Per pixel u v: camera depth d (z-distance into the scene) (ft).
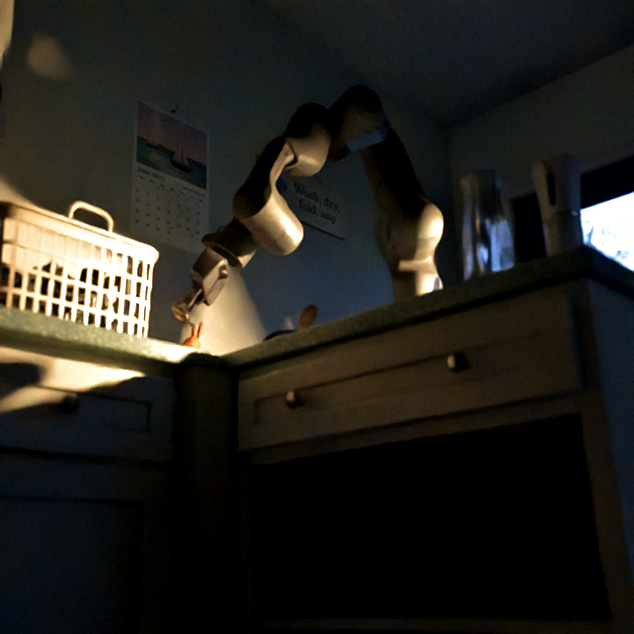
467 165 12.098
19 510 4.090
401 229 6.142
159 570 4.575
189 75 8.608
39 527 4.133
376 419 4.249
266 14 9.827
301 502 5.252
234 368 5.101
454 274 11.679
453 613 3.985
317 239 9.552
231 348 8.133
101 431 4.504
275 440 4.722
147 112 8.017
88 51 7.691
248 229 5.898
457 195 12.106
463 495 5.175
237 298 8.357
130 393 4.699
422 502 5.371
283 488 5.163
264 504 5.014
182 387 5.021
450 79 11.255
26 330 4.250
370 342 4.475
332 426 4.447
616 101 10.697
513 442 5.015
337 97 10.531
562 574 4.421
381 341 4.423
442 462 5.329
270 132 9.371
